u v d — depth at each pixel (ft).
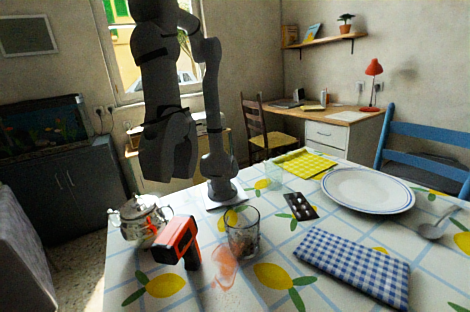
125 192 5.561
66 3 4.623
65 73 5.012
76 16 4.792
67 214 4.831
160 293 1.218
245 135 8.376
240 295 1.162
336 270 1.190
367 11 5.007
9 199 2.969
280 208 1.898
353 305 1.022
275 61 8.108
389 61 4.898
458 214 1.494
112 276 1.360
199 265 1.369
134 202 1.542
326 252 1.323
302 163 2.690
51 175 4.453
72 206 4.844
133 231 1.424
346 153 4.648
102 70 5.409
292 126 8.896
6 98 4.552
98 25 5.202
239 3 6.739
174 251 1.009
